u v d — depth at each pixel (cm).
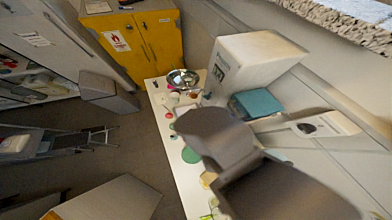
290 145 48.2
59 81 150.0
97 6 88.3
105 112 171.9
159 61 134.1
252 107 35.8
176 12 89.7
